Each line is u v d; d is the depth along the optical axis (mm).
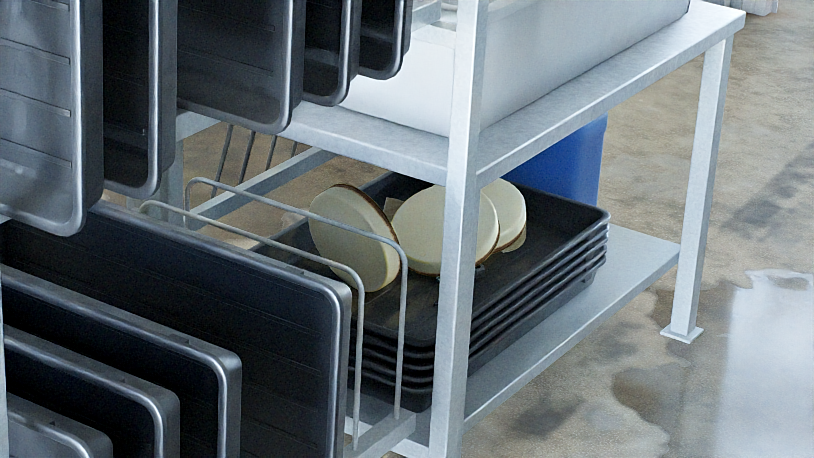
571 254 3076
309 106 2691
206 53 2037
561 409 3173
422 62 2571
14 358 2073
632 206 3944
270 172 3191
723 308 3541
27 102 1759
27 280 2147
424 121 2611
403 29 2085
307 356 2262
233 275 2287
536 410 3166
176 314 2363
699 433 3125
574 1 2742
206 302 2327
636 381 3273
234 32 2008
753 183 4087
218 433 2011
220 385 1986
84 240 2412
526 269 3087
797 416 3192
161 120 1756
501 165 2559
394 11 2143
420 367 2754
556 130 2677
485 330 2876
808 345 3425
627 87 2848
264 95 2009
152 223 2266
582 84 2827
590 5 2796
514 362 2974
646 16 2995
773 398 3243
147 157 1842
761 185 4079
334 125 2630
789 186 4082
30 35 1731
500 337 2931
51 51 1722
